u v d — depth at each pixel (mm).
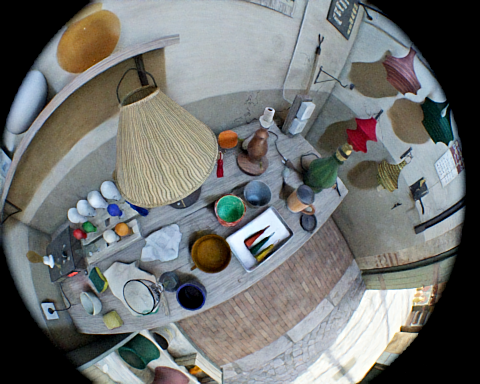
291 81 516
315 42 292
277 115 731
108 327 171
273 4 116
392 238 593
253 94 511
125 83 217
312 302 932
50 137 119
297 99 464
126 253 351
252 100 541
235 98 490
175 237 373
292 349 654
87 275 267
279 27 221
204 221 432
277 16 171
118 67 163
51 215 242
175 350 558
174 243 373
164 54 211
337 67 479
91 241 315
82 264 267
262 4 119
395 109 303
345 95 635
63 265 192
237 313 900
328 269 1093
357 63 357
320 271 1088
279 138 636
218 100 461
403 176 429
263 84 478
